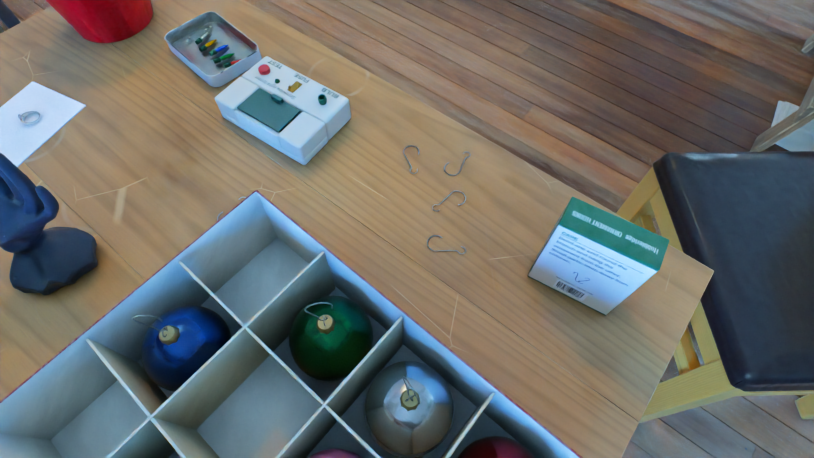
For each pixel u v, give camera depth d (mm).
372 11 1758
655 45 1658
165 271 350
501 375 384
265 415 366
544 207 467
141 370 374
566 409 371
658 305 414
